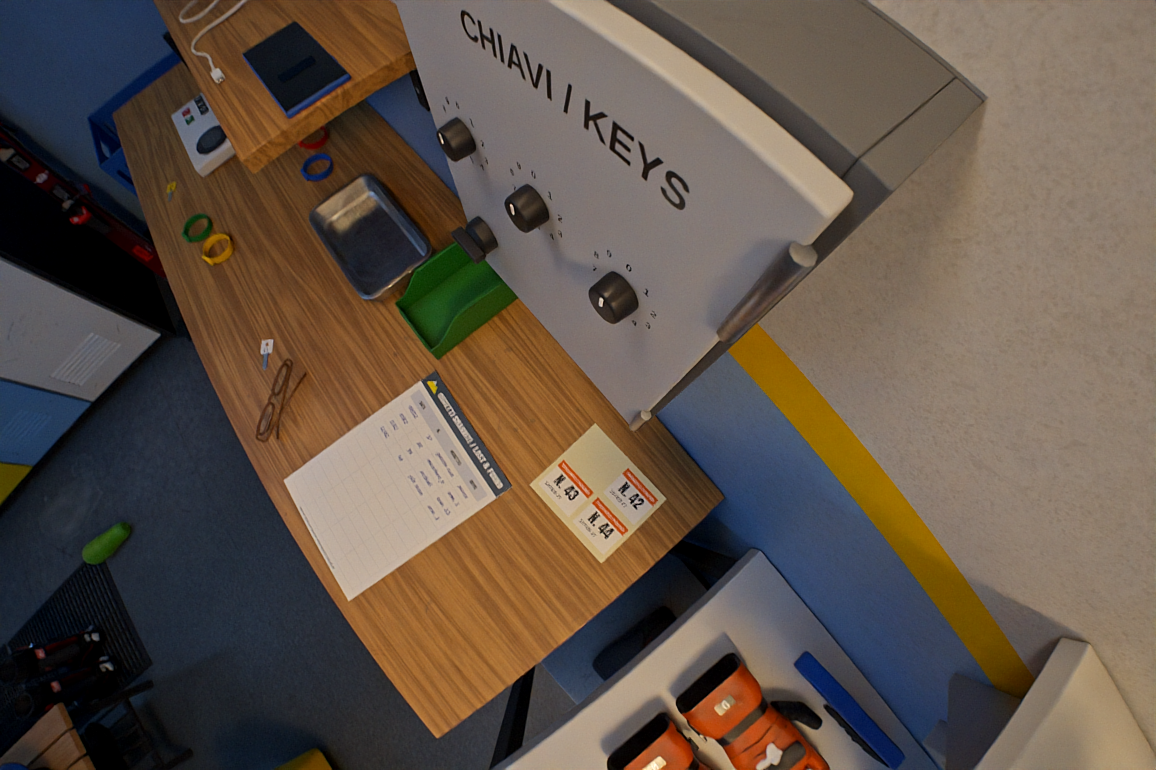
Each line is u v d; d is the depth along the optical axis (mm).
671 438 613
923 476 230
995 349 146
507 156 217
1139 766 140
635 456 607
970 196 121
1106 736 147
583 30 109
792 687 561
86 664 1279
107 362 1413
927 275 156
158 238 704
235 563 1412
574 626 552
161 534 1429
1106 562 138
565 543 579
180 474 1489
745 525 606
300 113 330
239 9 382
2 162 989
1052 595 178
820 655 572
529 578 567
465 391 629
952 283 148
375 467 596
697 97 98
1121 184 78
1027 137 94
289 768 1080
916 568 290
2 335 992
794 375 287
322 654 1344
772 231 109
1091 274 98
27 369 1137
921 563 280
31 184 1107
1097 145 78
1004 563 202
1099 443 121
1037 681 173
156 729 1235
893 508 275
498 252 372
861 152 88
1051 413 136
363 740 1272
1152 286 83
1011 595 208
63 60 952
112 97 1140
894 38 101
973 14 85
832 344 235
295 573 1411
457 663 538
